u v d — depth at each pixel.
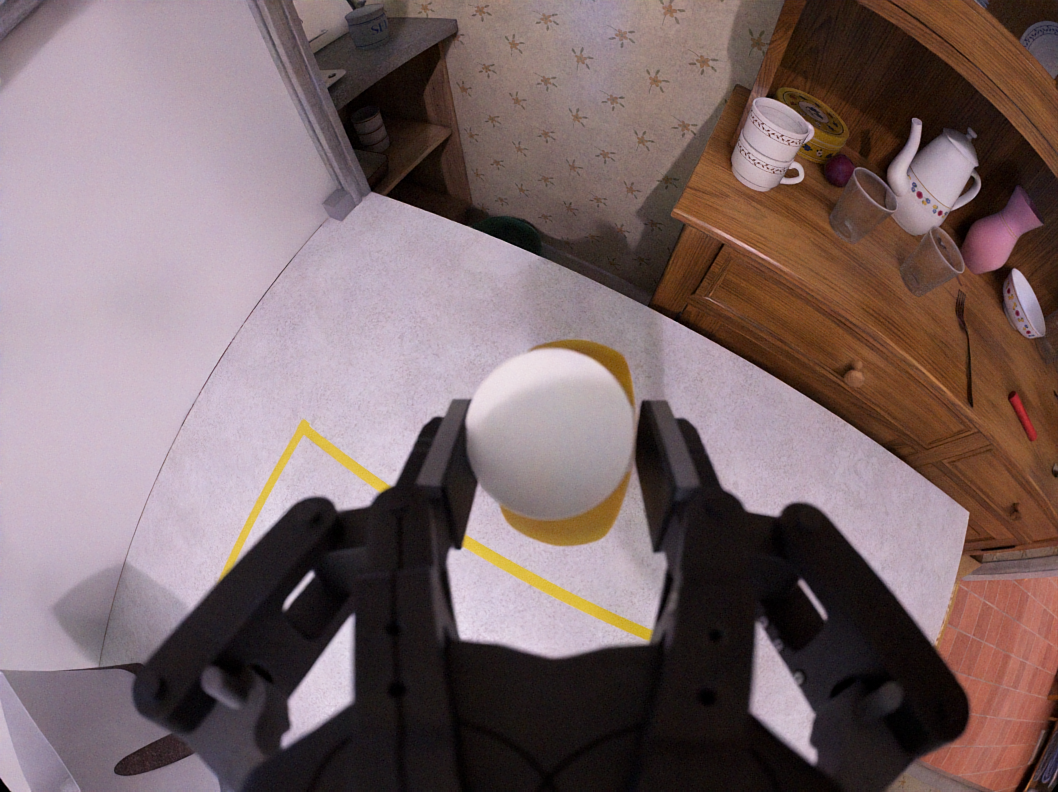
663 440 0.090
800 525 0.061
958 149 0.273
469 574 0.428
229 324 0.521
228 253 0.459
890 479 0.440
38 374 0.218
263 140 0.411
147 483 0.443
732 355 0.512
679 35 0.547
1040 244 0.290
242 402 0.503
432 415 0.493
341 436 0.485
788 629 0.060
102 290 0.284
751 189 0.452
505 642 0.400
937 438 0.444
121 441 0.376
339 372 0.515
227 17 0.239
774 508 0.441
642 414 0.108
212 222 0.407
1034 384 0.343
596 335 0.525
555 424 0.094
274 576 0.056
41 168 0.140
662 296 0.628
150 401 0.416
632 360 0.512
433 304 0.546
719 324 0.603
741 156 0.422
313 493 0.460
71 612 0.275
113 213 0.258
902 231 0.442
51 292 0.212
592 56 0.688
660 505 0.084
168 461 0.471
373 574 0.055
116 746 0.136
